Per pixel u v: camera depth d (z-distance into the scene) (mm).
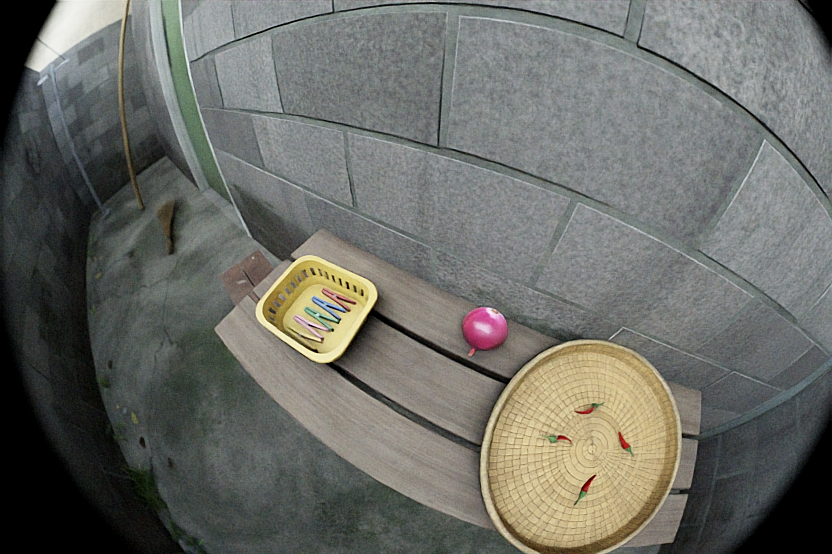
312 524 368
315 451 550
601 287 327
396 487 243
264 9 291
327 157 454
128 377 478
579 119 221
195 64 508
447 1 203
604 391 339
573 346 383
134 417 373
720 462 238
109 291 720
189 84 774
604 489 210
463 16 209
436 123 308
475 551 343
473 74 247
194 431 469
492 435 301
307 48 316
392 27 248
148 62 842
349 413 319
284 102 418
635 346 352
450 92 275
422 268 516
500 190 323
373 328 429
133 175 1081
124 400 396
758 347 181
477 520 206
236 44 378
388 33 255
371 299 404
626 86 175
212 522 242
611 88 185
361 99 337
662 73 146
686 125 158
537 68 211
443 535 390
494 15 196
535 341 422
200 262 1003
